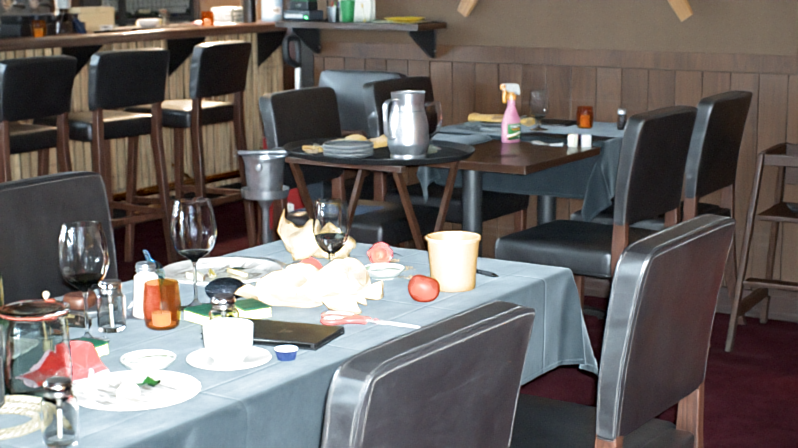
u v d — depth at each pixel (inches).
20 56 285.05
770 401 189.01
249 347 98.78
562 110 246.38
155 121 257.14
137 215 255.21
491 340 83.21
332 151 185.59
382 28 252.22
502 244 201.27
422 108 184.60
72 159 299.34
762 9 225.04
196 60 263.34
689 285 110.50
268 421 93.90
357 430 74.20
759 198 230.00
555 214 235.08
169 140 323.65
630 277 102.98
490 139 220.36
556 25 244.53
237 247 291.69
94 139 247.72
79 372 96.53
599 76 241.70
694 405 119.78
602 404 106.00
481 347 82.35
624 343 104.13
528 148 212.01
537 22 246.37
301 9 263.55
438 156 188.23
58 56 234.55
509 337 85.15
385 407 75.29
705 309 115.78
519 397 127.68
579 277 223.47
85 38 279.95
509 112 217.66
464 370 81.34
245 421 91.71
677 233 107.95
